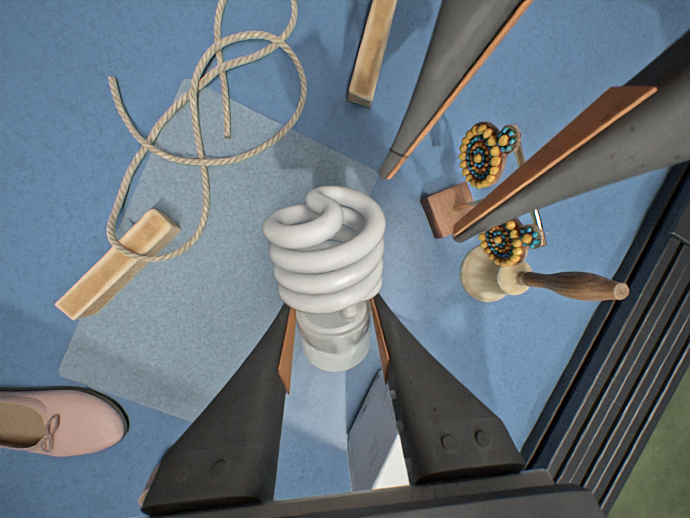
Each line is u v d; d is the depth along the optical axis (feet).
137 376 1.019
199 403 1.047
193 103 0.944
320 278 0.332
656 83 0.169
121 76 0.958
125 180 0.960
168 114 0.950
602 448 1.100
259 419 0.282
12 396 0.938
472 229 0.273
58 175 0.960
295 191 1.029
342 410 1.115
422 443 0.254
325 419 1.110
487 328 1.151
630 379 1.081
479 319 1.145
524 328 1.167
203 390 1.046
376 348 1.111
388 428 0.825
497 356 1.164
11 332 0.978
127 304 0.999
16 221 0.957
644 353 1.079
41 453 0.961
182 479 0.233
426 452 0.247
